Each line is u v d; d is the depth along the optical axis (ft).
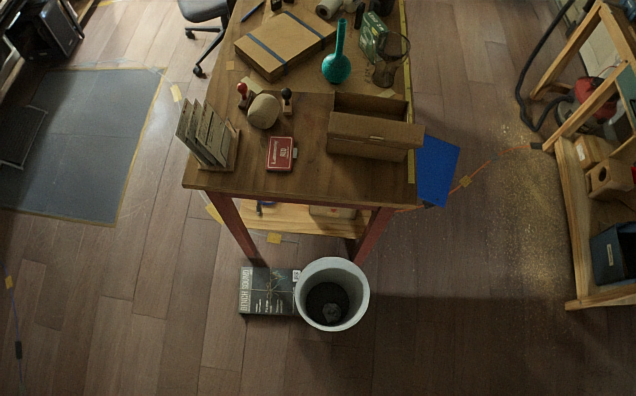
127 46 7.347
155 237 5.638
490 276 5.517
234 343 5.039
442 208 5.975
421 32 7.657
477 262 5.610
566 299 5.349
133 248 5.548
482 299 5.367
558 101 6.070
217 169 2.977
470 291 5.419
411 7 8.010
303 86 3.386
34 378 4.559
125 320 5.080
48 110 6.636
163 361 4.871
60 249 5.470
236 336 5.082
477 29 7.823
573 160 5.749
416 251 5.671
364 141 2.714
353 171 3.044
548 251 5.696
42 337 4.850
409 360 4.996
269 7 3.849
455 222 5.880
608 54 6.671
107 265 5.411
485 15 8.070
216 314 5.199
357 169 3.053
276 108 3.059
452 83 7.079
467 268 5.569
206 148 2.702
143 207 5.838
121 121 6.524
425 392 4.802
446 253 5.665
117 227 5.678
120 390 4.640
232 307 5.252
